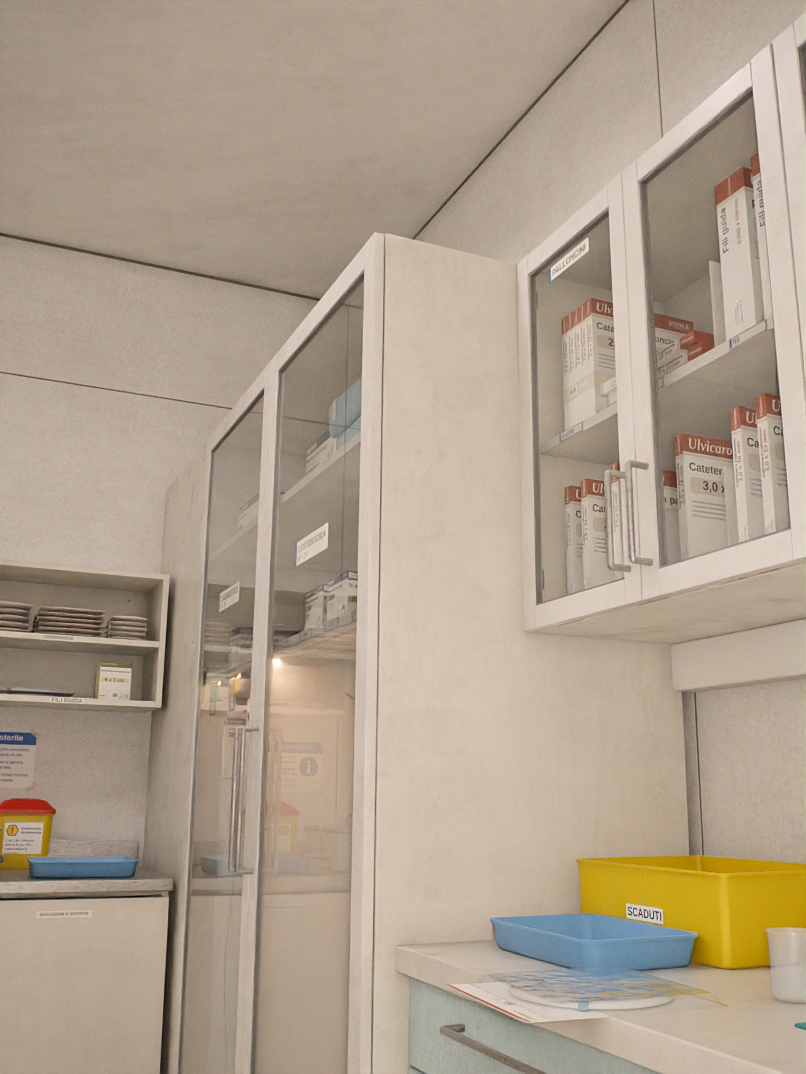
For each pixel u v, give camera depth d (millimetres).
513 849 1761
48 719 3282
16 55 2680
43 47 2650
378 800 1681
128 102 2868
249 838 2235
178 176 3218
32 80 2777
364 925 1629
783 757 1761
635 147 2371
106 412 3572
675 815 1912
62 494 3451
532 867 1769
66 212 3424
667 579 1499
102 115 2924
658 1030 1056
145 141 3043
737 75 1470
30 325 3526
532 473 1891
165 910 2785
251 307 3886
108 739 3345
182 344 3741
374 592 1759
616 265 1706
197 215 3439
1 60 2698
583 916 1696
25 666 3276
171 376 3698
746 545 1356
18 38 2618
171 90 2817
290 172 3194
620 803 1868
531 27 2569
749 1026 1074
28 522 3386
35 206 3389
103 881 2725
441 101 2855
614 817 1857
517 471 1929
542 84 2780
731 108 1485
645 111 2348
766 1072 909
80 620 3143
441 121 2941
